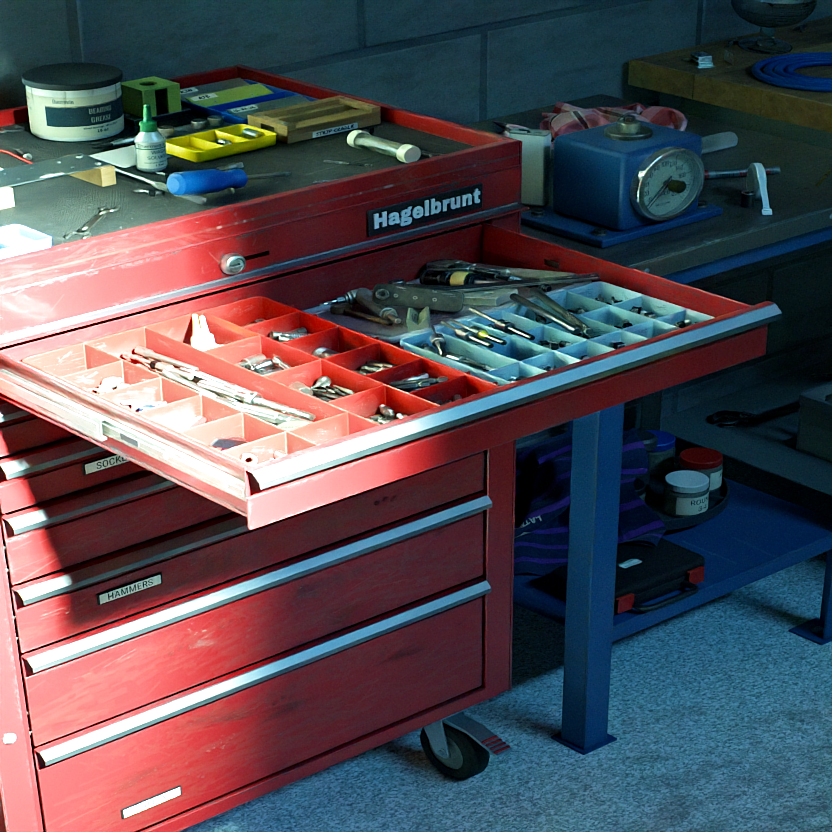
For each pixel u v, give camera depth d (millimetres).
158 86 2411
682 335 1987
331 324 2069
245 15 2618
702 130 2881
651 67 3036
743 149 2799
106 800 2333
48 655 2174
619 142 2450
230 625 2337
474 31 2869
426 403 1897
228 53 2626
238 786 2460
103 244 2003
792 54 3049
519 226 2348
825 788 2724
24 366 1940
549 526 2977
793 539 2950
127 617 2470
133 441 1841
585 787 2729
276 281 2152
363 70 2775
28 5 2422
